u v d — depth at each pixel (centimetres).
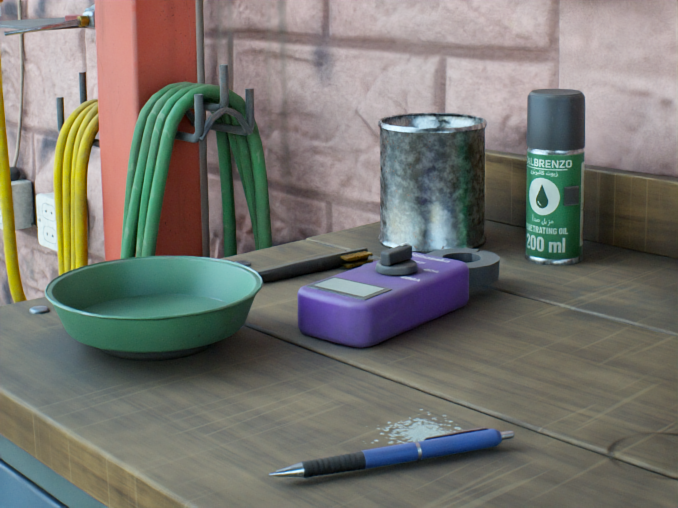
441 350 79.4
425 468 60.9
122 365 77.1
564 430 65.4
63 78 187.0
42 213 186.5
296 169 145.1
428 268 87.8
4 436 72.9
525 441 64.0
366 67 134.3
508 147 118.9
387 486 58.9
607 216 106.1
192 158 140.1
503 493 57.7
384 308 80.7
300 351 79.7
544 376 74.0
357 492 58.3
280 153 146.7
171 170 138.2
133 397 71.4
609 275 96.6
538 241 100.7
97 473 63.8
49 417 68.1
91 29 179.7
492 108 119.9
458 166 104.2
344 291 81.9
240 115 130.0
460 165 104.3
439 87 126.0
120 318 74.0
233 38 152.9
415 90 127.5
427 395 71.3
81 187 142.3
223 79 128.0
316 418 68.0
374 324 80.0
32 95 196.2
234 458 62.5
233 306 77.2
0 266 211.8
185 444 64.4
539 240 100.6
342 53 137.2
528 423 66.6
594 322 84.5
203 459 62.4
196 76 139.6
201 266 87.9
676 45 103.4
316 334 82.0
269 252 106.2
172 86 134.0
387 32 130.4
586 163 111.7
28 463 75.2
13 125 203.2
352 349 80.0
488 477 59.6
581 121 99.5
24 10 195.9
